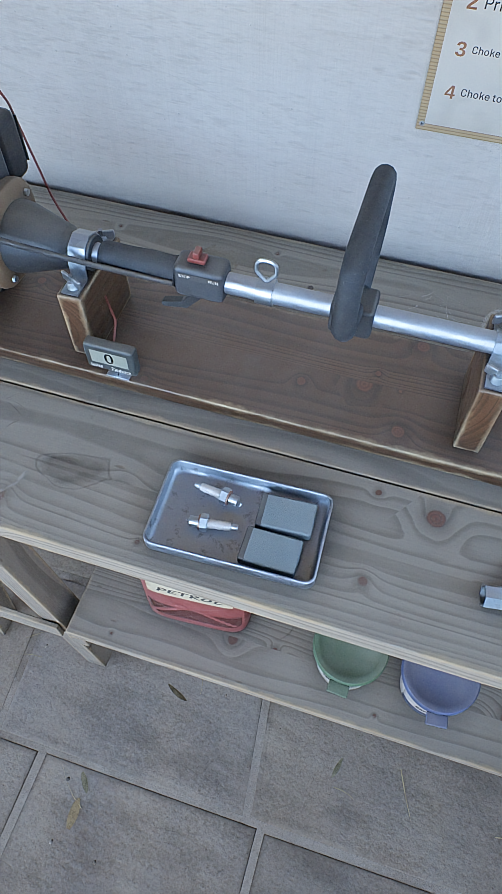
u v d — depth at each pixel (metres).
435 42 0.771
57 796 1.342
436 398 0.858
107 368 0.849
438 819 1.322
